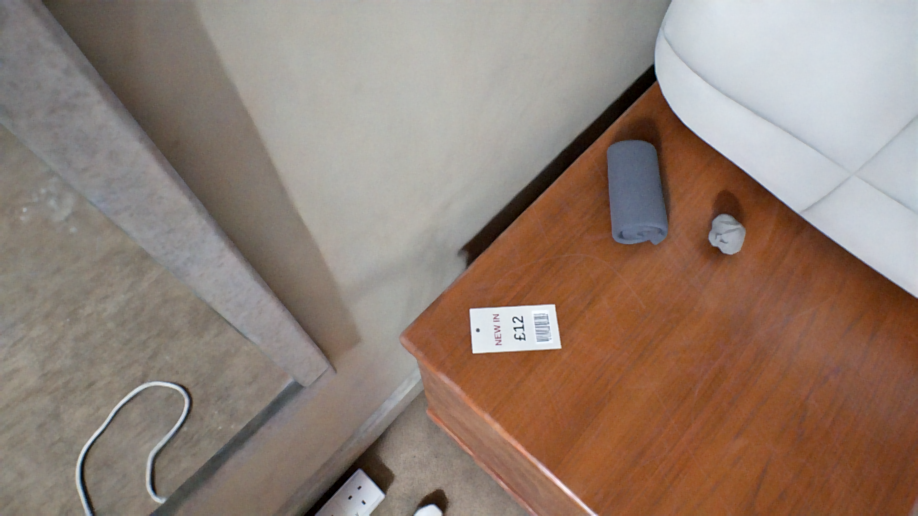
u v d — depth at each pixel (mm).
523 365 486
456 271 705
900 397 465
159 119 228
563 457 448
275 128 286
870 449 445
